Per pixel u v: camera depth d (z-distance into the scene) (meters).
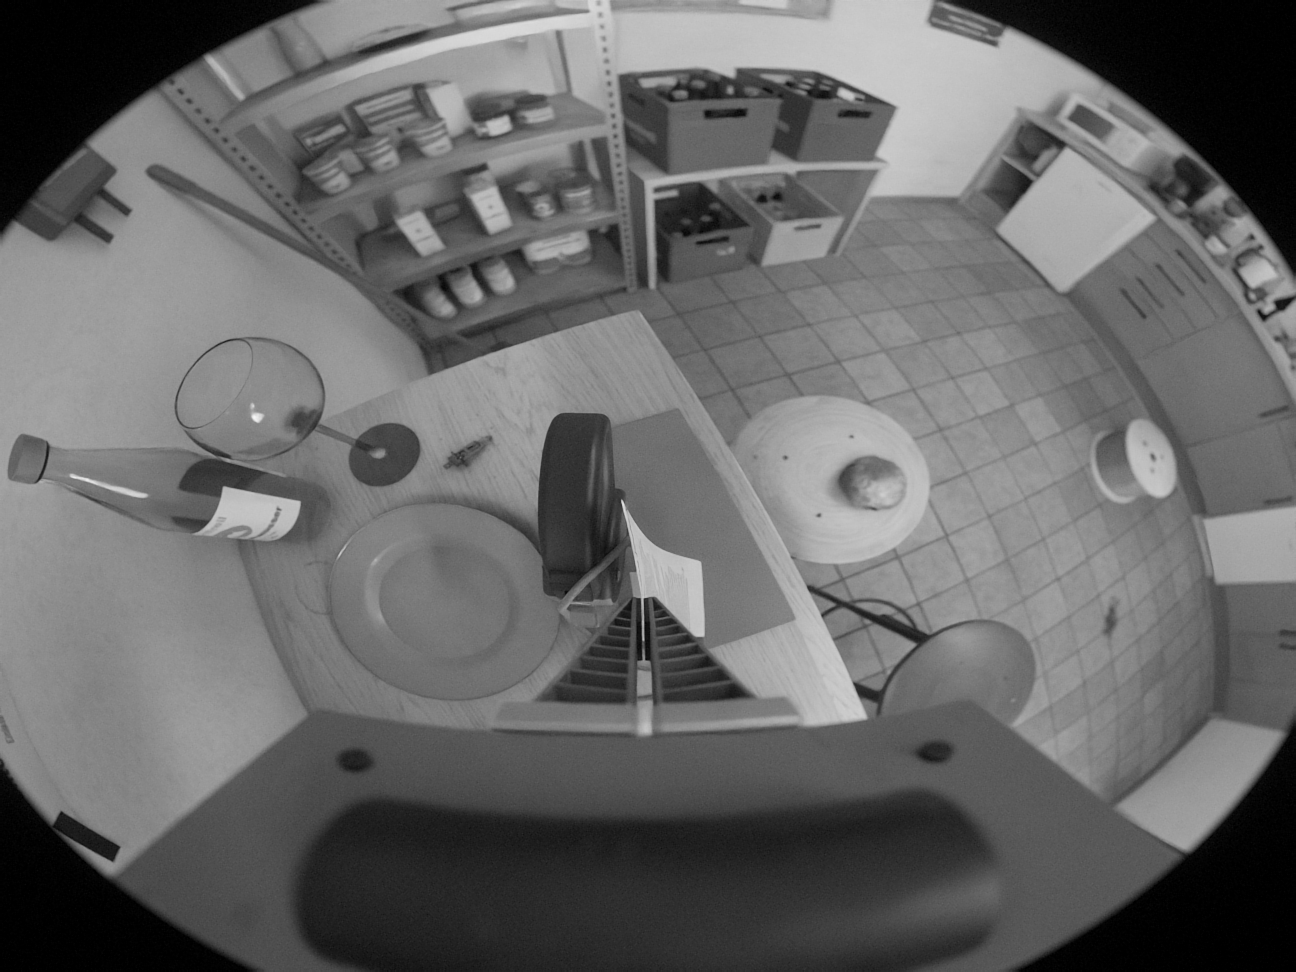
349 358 0.869
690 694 0.103
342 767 0.053
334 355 0.800
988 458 1.370
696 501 0.375
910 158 1.257
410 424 0.403
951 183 1.456
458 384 0.408
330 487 0.395
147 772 0.147
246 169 0.458
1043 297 1.503
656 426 0.388
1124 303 1.141
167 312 0.340
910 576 1.310
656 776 0.059
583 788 0.056
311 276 0.772
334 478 0.396
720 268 1.501
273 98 0.310
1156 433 1.132
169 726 0.197
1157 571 1.233
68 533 0.185
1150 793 0.837
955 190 1.522
